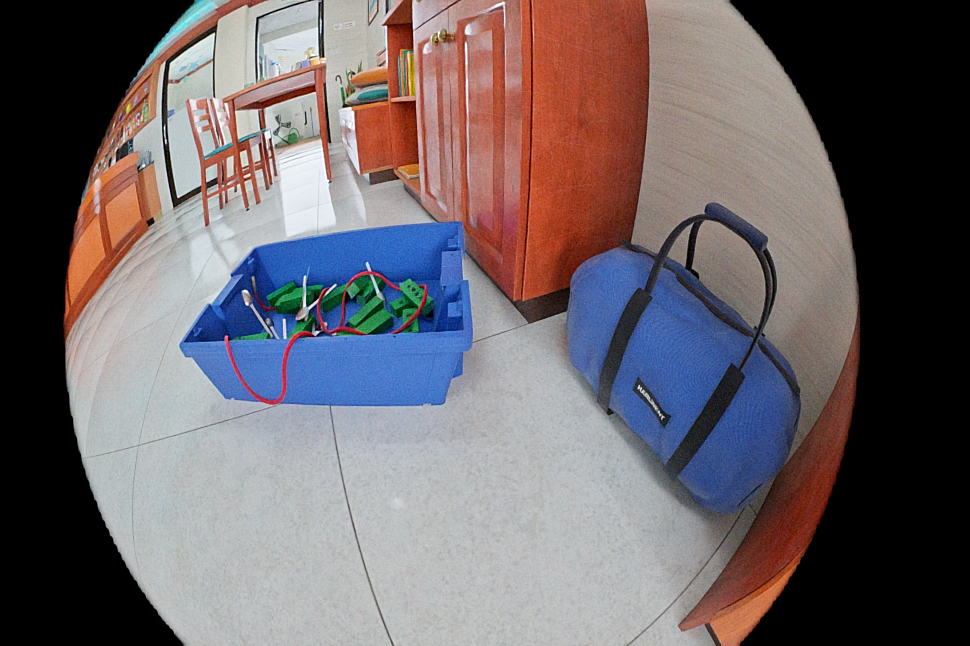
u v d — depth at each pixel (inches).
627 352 15.86
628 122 19.60
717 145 14.78
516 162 19.09
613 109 18.53
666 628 8.82
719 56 10.18
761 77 7.32
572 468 17.81
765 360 10.36
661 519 14.22
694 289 15.16
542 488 17.02
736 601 5.16
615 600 11.23
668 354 13.58
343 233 29.58
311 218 51.62
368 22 103.14
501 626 11.16
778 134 8.71
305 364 19.15
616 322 16.37
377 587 12.71
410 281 28.45
